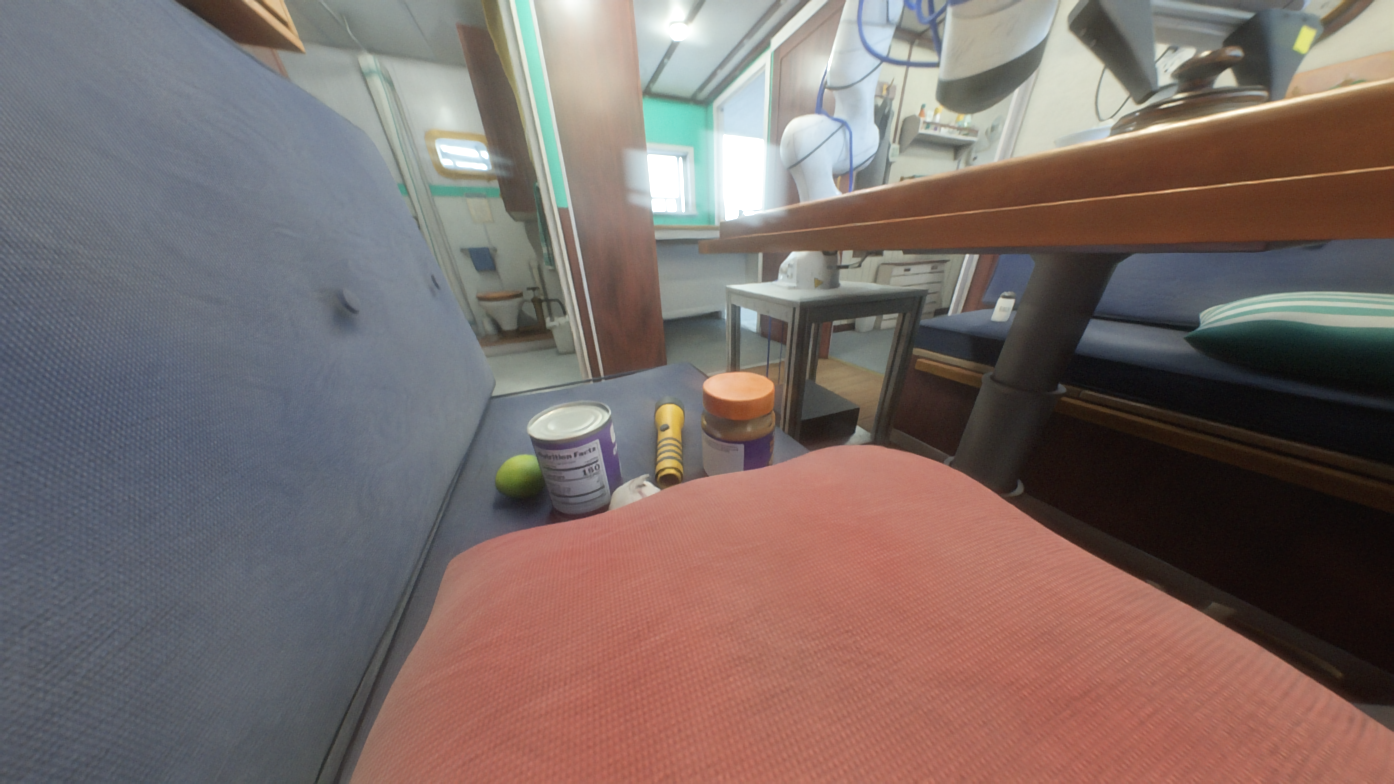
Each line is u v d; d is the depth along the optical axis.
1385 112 0.119
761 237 0.454
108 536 0.109
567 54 1.263
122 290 0.134
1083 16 0.218
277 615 0.147
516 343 2.591
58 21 0.139
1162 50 0.847
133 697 0.101
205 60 0.206
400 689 0.115
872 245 0.302
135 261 0.141
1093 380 0.742
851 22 0.627
